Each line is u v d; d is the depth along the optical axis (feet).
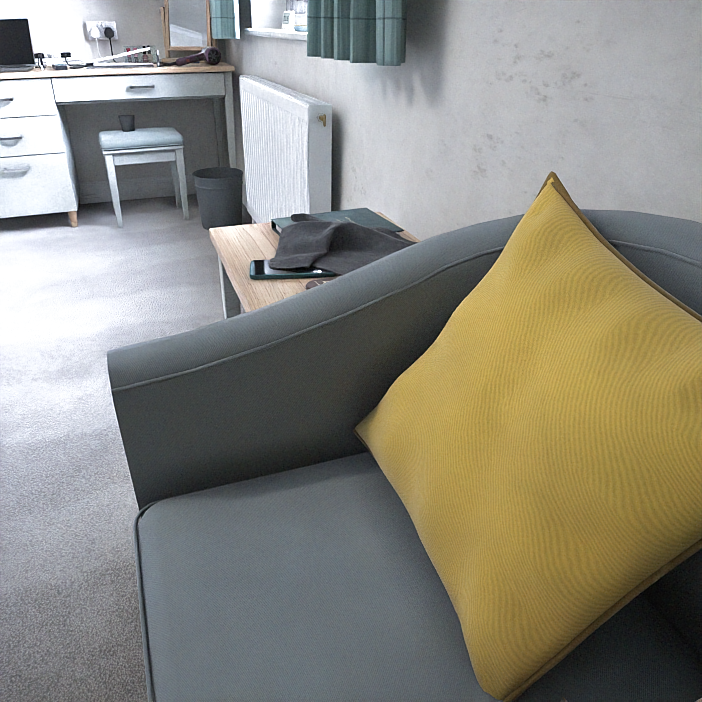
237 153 10.857
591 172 2.656
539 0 2.763
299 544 2.104
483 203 3.535
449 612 1.856
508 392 1.801
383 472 2.318
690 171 2.168
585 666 1.722
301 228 3.668
